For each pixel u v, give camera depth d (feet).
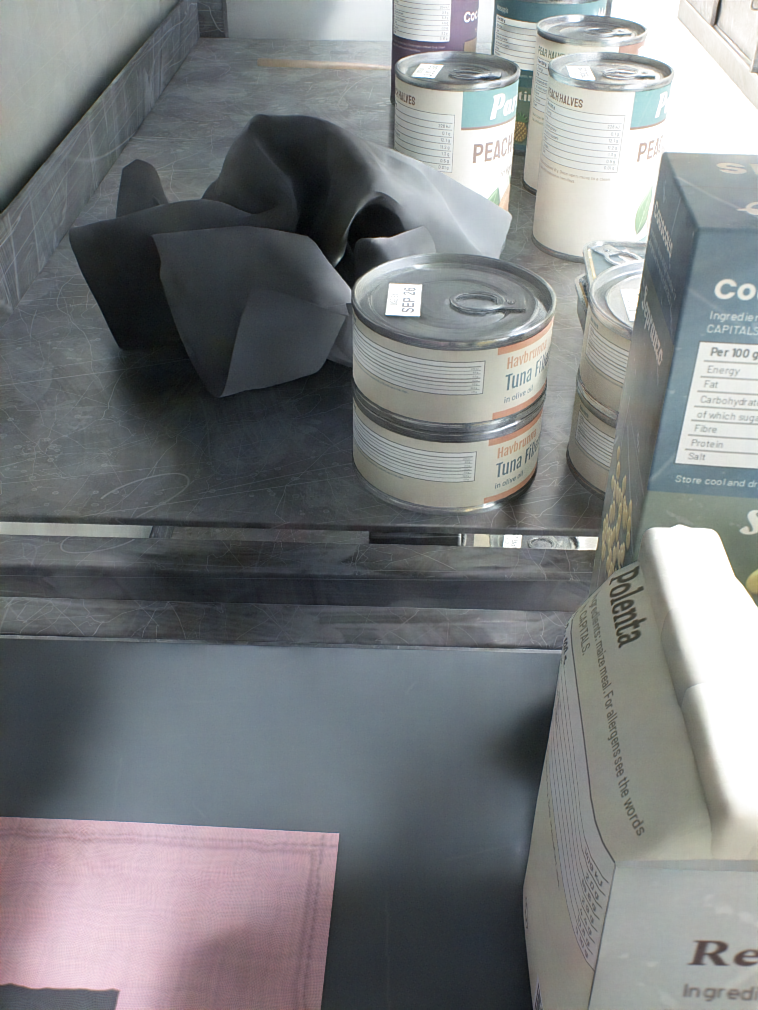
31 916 1.001
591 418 1.514
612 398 1.457
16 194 2.164
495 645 1.337
